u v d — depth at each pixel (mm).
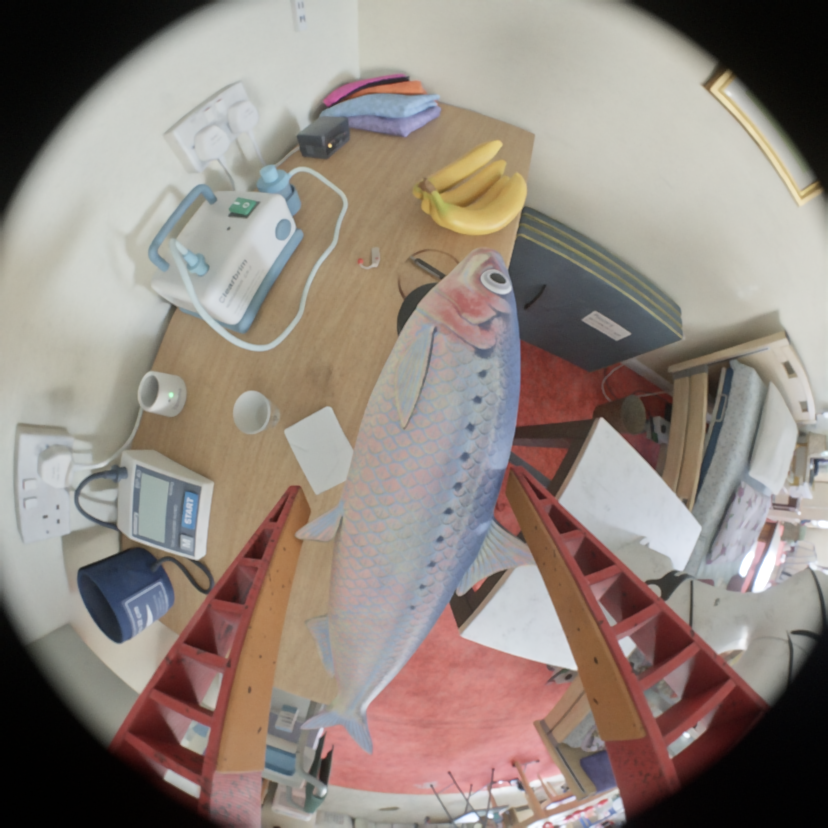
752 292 415
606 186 480
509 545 80
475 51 238
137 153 107
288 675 258
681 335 676
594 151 397
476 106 397
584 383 1279
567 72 220
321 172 343
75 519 163
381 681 68
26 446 80
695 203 344
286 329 304
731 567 632
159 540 221
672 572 243
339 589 71
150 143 113
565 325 981
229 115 170
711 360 736
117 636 131
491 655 1084
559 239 651
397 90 307
